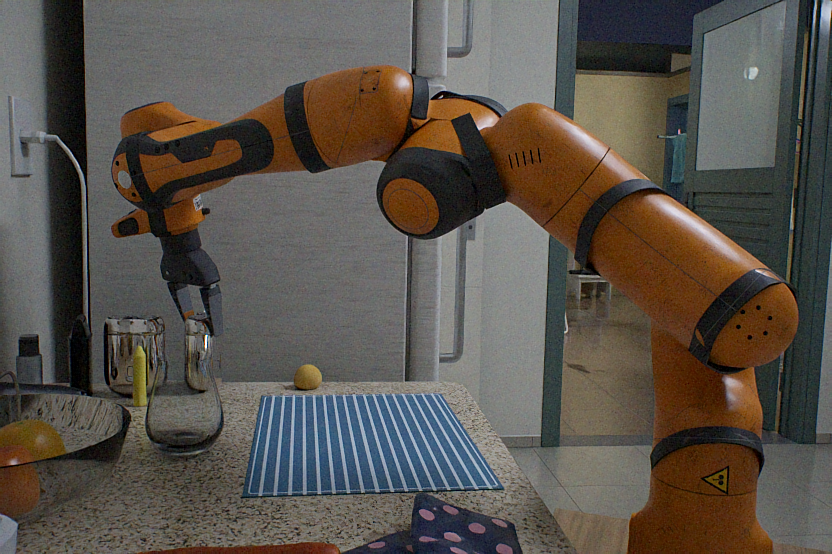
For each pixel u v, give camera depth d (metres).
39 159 1.321
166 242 1.160
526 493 0.848
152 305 1.382
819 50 3.359
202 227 1.376
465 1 1.409
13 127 1.197
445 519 0.729
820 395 3.477
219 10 1.338
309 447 0.977
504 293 3.281
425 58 1.381
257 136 0.914
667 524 0.841
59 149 1.418
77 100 1.515
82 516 0.765
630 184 0.792
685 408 0.826
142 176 0.987
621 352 5.408
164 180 0.983
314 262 1.402
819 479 3.053
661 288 0.778
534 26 3.168
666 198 0.810
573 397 4.193
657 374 0.875
